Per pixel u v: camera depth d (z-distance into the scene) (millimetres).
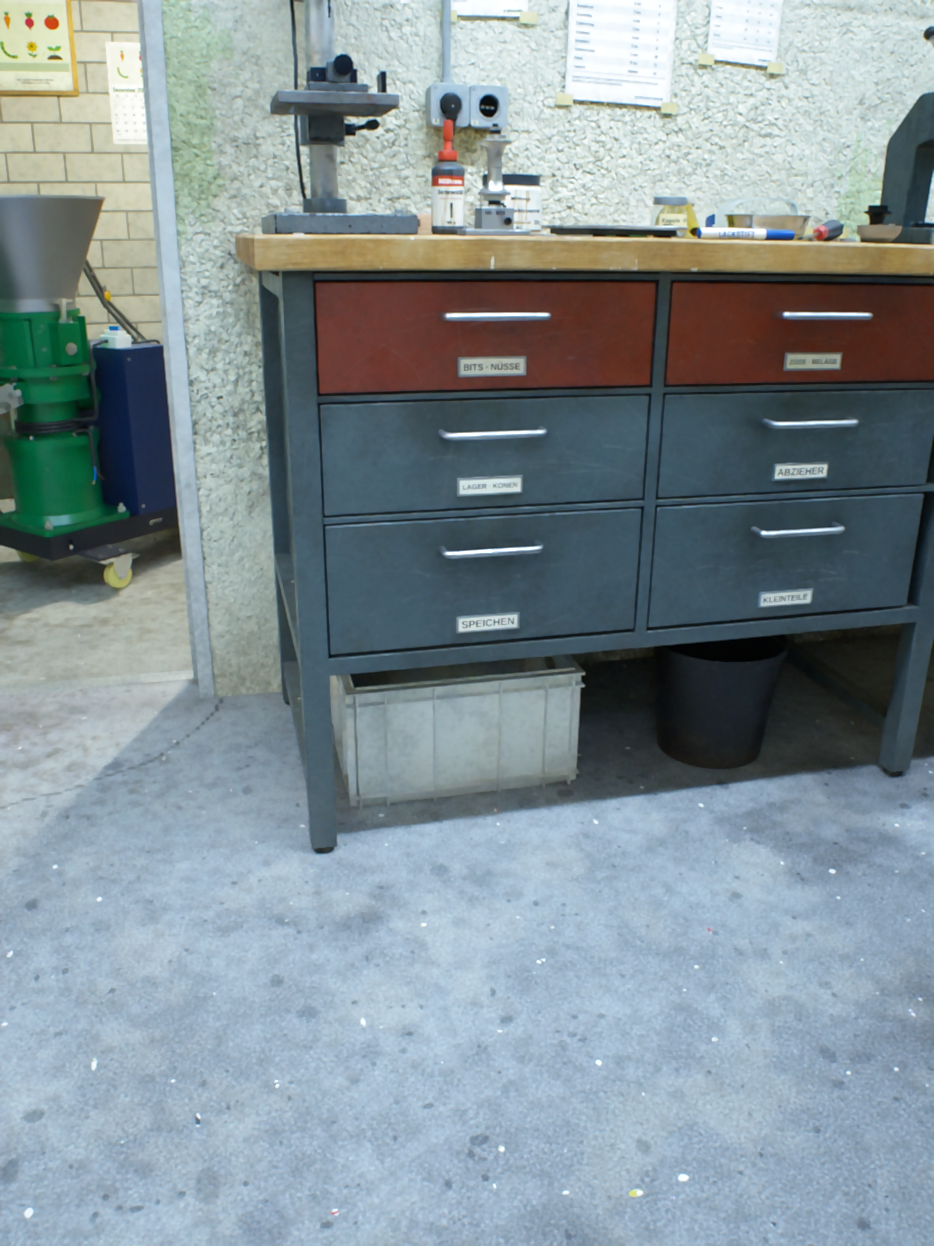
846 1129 1091
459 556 1426
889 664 2305
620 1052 1200
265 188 1802
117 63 4415
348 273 1294
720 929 1417
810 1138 1080
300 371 1322
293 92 1383
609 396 1439
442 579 1471
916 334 1523
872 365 1522
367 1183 1026
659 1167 1047
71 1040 1203
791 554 1601
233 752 1888
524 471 1445
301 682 1486
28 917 1422
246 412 1931
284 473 1907
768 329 1461
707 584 1582
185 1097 1127
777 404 1506
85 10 4314
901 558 1657
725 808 1719
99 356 2734
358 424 1364
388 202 1864
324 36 1541
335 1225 979
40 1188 1009
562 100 1866
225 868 1543
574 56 1845
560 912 1452
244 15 1698
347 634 1464
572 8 1815
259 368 1908
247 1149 1062
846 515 1602
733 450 1514
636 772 1833
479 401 1394
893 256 1427
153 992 1285
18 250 2407
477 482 1431
